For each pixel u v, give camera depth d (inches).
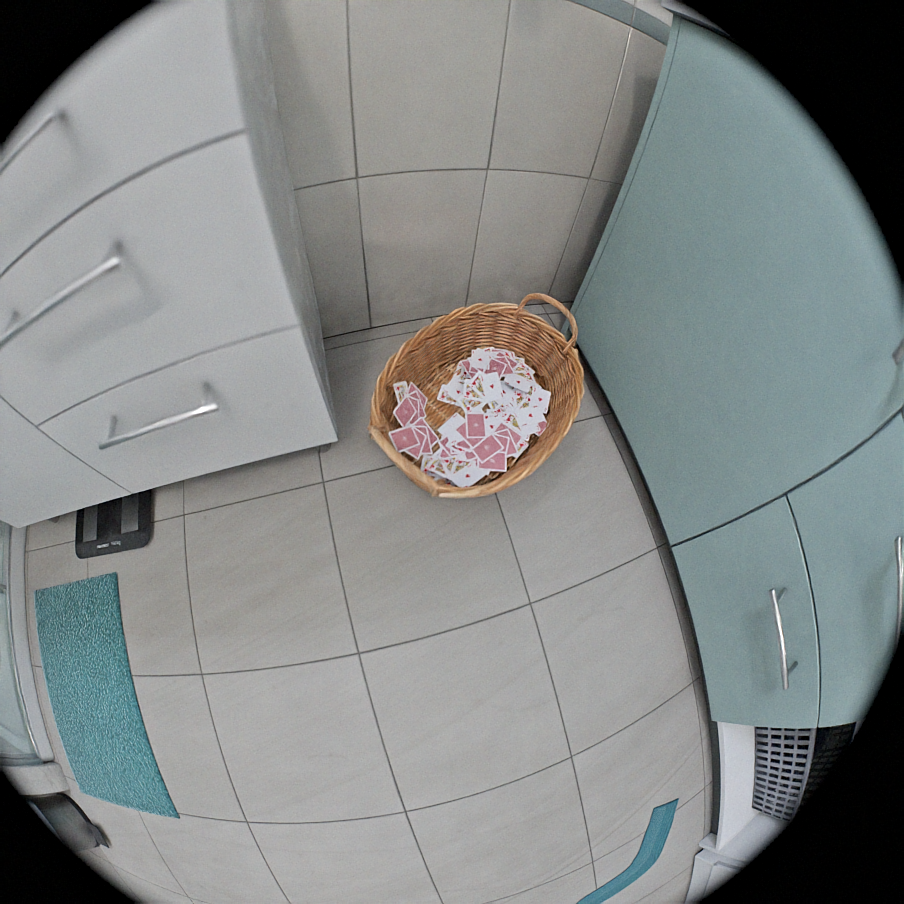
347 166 19.63
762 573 14.28
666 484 23.08
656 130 12.93
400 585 25.54
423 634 24.13
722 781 14.05
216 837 15.30
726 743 15.48
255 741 20.02
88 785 13.91
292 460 29.21
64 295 7.07
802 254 7.91
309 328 18.49
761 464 14.16
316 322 24.39
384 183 21.59
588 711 21.47
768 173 7.45
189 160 6.91
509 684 22.63
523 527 27.47
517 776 19.51
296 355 16.35
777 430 12.67
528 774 19.54
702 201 12.77
